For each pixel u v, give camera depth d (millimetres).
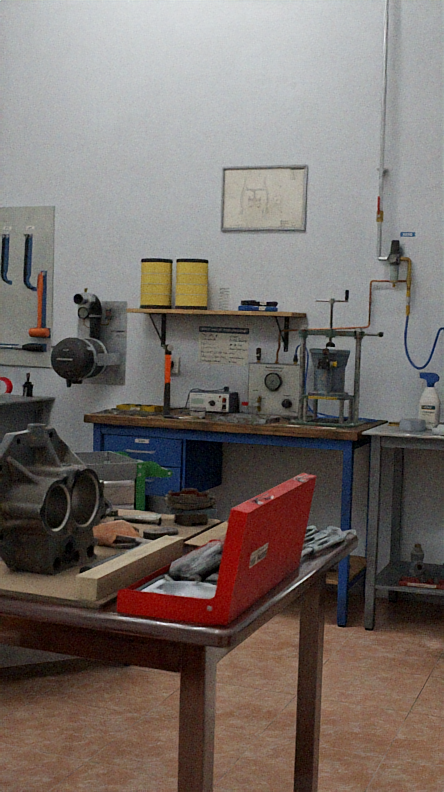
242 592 1914
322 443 4445
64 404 5547
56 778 2893
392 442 4339
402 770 3009
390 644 4232
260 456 5161
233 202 5133
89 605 1951
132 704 3485
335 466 5025
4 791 2799
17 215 5561
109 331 5418
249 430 4515
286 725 3337
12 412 5229
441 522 4854
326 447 4440
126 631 1902
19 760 3005
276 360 5049
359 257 4924
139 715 3388
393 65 4812
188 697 1930
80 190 5440
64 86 5441
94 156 5400
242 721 3362
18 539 2158
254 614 1950
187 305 5044
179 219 5247
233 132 5116
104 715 3378
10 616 1996
